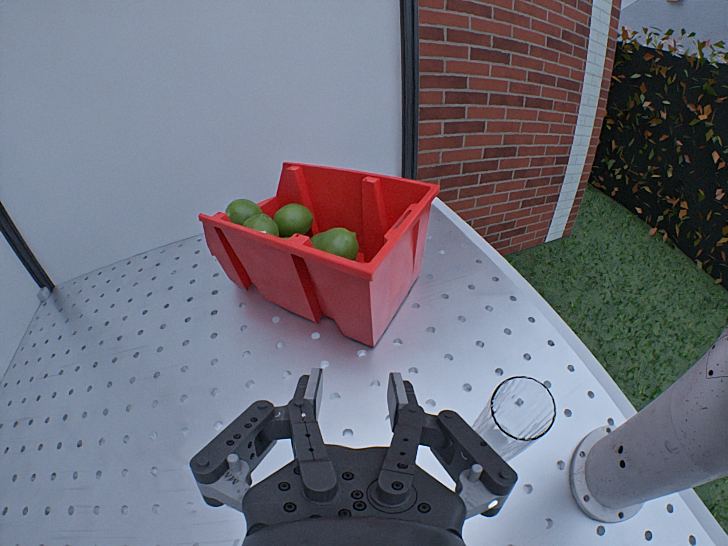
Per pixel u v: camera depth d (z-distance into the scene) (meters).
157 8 0.312
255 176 0.615
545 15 0.808
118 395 0.327
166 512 0.217
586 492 0.208
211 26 0.380
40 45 0.239
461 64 0.904
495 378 0.351
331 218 0.535
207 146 0.532
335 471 0.101
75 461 0.233
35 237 0.438
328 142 0.625
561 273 1.538
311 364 0.385
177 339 0.415
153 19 0.323
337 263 0.294
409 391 0.171
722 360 0.104
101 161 0.440
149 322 0.441
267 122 0.550
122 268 0.567
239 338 0.418
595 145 1.381
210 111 0.490
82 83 0.328
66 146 0.379
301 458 0.100
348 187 0.481
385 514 0.081
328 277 0.333
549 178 1.422
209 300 0.480
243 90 0.489
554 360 0.359
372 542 0.050
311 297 0.404
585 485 0.215
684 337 1.066
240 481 0.094
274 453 0.291
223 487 0.088
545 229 1.689
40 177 0.379
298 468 0.100
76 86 0.324
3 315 0.343
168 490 0.238
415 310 0.448
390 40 0.512
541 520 0.206
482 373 0.359
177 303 0.476
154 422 0.304
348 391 0.353
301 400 0.144
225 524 0.219
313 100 0.554
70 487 0.204
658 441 0.139
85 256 0.537
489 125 1.109
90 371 0.352
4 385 0.293
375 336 0.386
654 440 0.144
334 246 0.400
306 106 0.557
